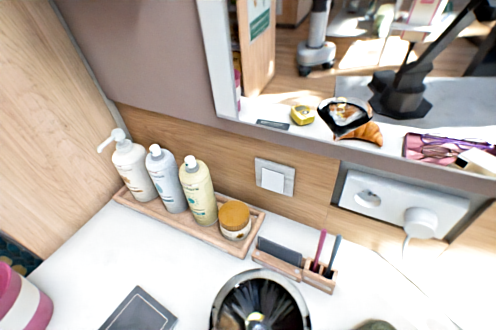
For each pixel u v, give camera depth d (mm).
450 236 428
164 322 454
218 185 634
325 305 460
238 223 514
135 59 459
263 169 495
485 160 294
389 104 298
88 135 573
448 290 468
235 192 619
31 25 444
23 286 434
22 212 505
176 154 630
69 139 540
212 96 431
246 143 486
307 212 539
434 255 454
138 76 486
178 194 578
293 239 552
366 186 413
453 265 450
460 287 470
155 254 553
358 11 256
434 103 278
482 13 224
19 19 431
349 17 262
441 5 230
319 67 306
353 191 433
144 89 502
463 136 287
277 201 563
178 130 560
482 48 236
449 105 274
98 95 569
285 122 381
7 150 458
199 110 468
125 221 620
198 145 562
